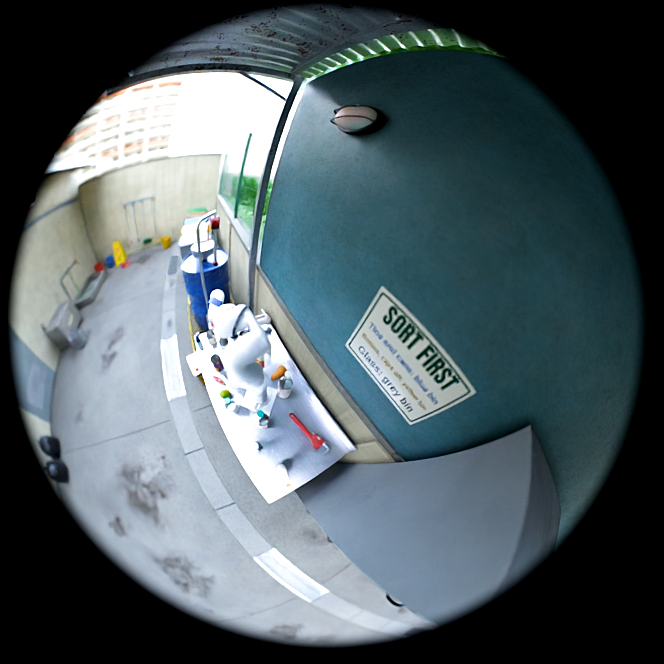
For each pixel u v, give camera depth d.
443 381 0.392
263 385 0.694
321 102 0.304
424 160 0.237
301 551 0.576
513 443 0.163
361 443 0.793
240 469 1.072
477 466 0.211
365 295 0.544
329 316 0.720
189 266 1.302
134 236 1.975
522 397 0.196
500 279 0.221
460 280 0.301
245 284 1.720
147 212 1.896
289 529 0.752
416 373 0.463
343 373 0.756
